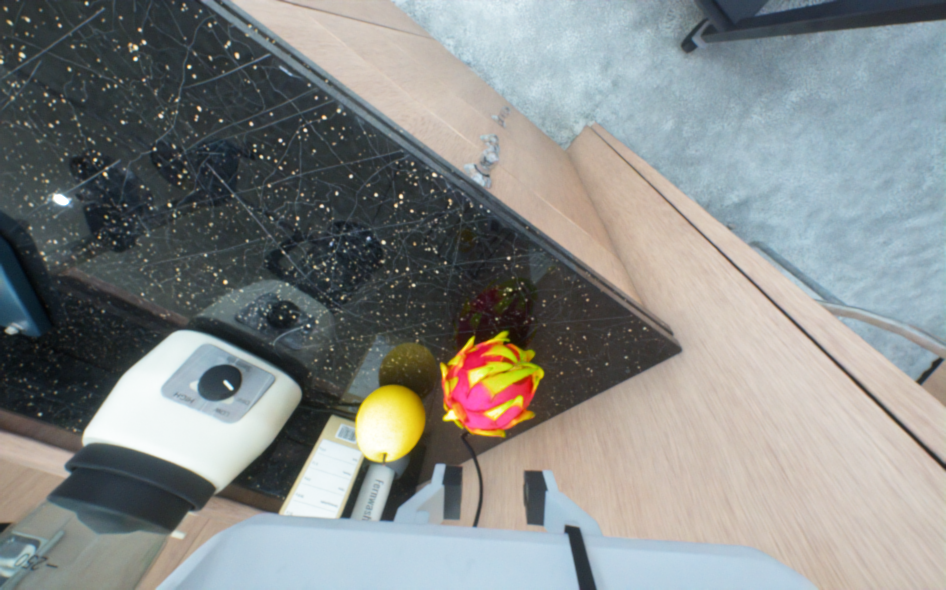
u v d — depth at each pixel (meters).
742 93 0.837
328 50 0.278
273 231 0.257
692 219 0.362
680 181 0.999
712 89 0.840
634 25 0.781
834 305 0.251
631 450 0.277
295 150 0.210
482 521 0.399
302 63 0.195
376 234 0.245
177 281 0.315
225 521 0.458
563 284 0.251
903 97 0.797
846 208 0.983
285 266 0.280
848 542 0.155
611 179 0.594
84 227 0.284
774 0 0.721
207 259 0.288
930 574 0.133
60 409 0.418
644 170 0.511
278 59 0.178
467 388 0.250
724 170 0.960
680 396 0.265
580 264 0.263
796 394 0.201
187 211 0.256
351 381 0.393
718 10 0.609
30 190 0.265
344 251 0.260
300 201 0.235
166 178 0.238
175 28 0.174
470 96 0.564
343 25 0.362
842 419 0.178
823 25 0.430
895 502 0.149
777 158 0.922
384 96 0.288
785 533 0.174
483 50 0.853
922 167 0.886
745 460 0.206
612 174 0.602
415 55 0.505
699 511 0.213
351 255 0.262
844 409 0.180
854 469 0.165
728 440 0.219
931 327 1.211
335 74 0.252
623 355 0.294
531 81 0.882
